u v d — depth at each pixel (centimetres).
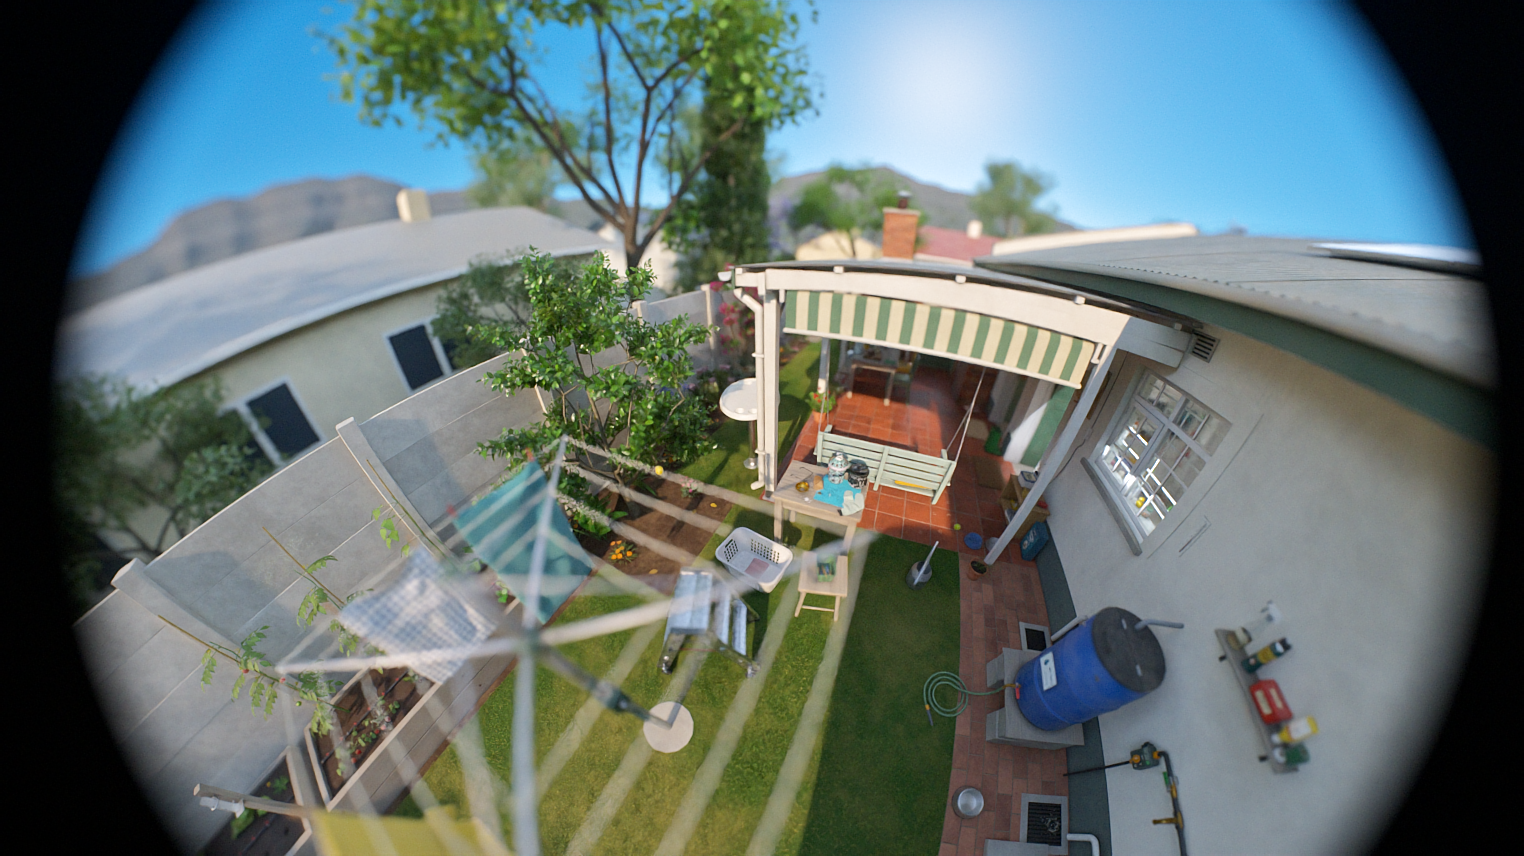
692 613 156.2
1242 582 57.8
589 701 159.8
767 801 119.9
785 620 223.5
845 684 180.7
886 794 119.4
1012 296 147.9
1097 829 62.0
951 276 174.1
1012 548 268.8
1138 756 66.5
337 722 68.5
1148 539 123.5
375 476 124.3
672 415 241.3
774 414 276.8
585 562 171.1
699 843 98.0
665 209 738.2
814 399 462.8
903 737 147.2
